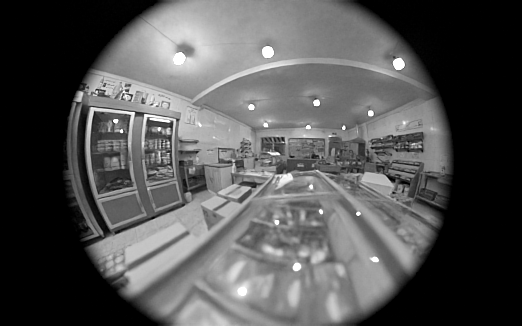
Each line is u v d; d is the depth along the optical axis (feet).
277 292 0.332
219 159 11.682
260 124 17.805
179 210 4.268
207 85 5.193
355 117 8.089
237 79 4.603
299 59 2.835
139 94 1.655
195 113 7.447
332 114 9.496
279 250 0.859
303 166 13.691
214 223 2.129
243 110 11.135
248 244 1.040
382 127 4.978
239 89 6.484
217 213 1.961
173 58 1.716
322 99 6.776
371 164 6.793
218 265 0.582
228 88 5.538
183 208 4.597
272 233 1.279
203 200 6.170
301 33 1.215
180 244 0.823
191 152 7.755
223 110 10.560
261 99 8.424
